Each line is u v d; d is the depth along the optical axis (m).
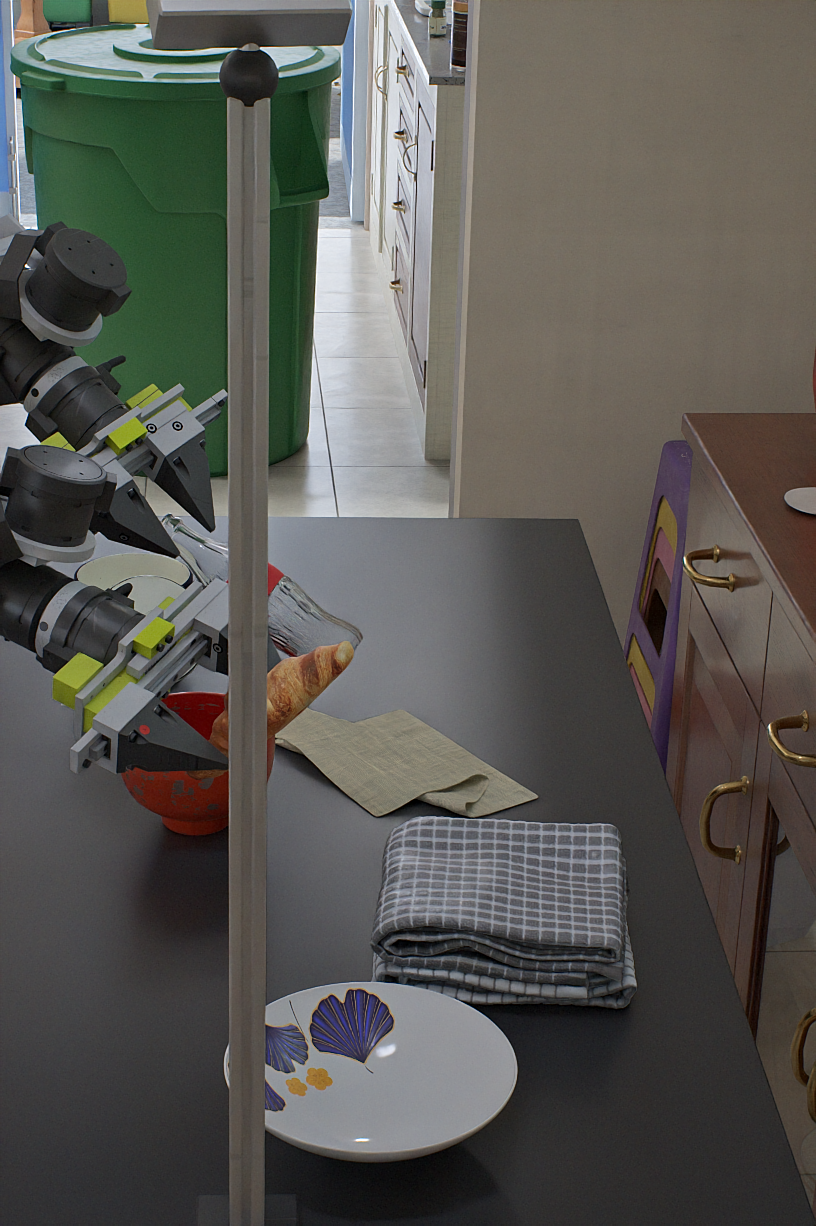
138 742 1.475
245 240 1.093
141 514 1.694
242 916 1.237
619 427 3.483
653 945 1.648
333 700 2.005
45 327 1.678
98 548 2.312
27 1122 1.435
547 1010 1.567
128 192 4.646
